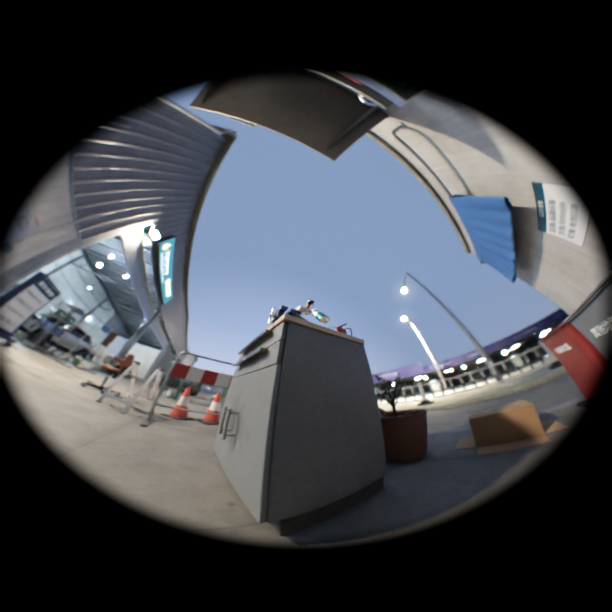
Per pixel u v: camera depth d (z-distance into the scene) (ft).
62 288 11.077
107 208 3.563
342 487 0.579
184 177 6.568
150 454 0.856
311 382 1.404
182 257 16.489
